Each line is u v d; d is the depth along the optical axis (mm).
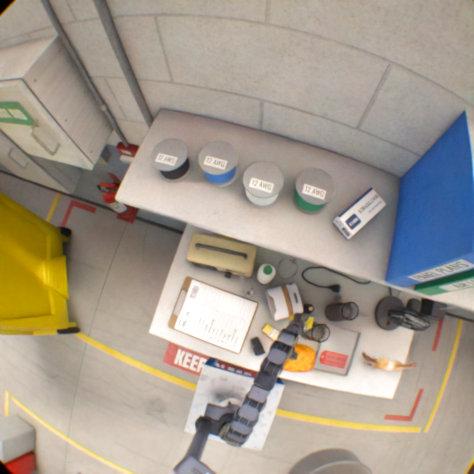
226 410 1081
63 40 448
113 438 1772
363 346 1149
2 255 1234
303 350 1073
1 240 1242
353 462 1476
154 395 1887
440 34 260
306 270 1234
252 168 582
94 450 1726
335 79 449
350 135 585
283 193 633
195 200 630
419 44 299
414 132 488
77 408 1826
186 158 590
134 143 950
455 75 313
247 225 615
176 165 585
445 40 264
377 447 1739
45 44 436
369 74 406
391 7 261
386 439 1754
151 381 1915
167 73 560
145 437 1790
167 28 426
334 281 1222
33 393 1829
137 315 2038
